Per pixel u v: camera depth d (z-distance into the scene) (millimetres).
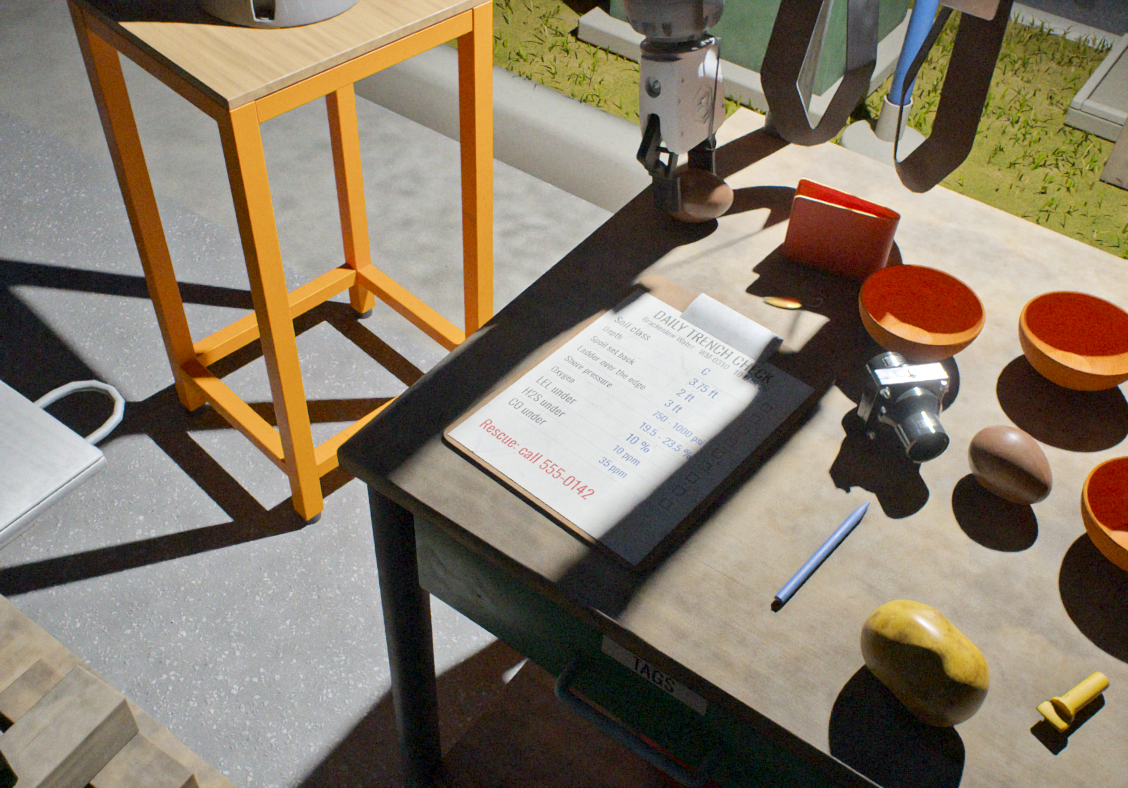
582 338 1123
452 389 1073
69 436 1308
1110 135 2725
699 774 923
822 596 928
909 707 834
